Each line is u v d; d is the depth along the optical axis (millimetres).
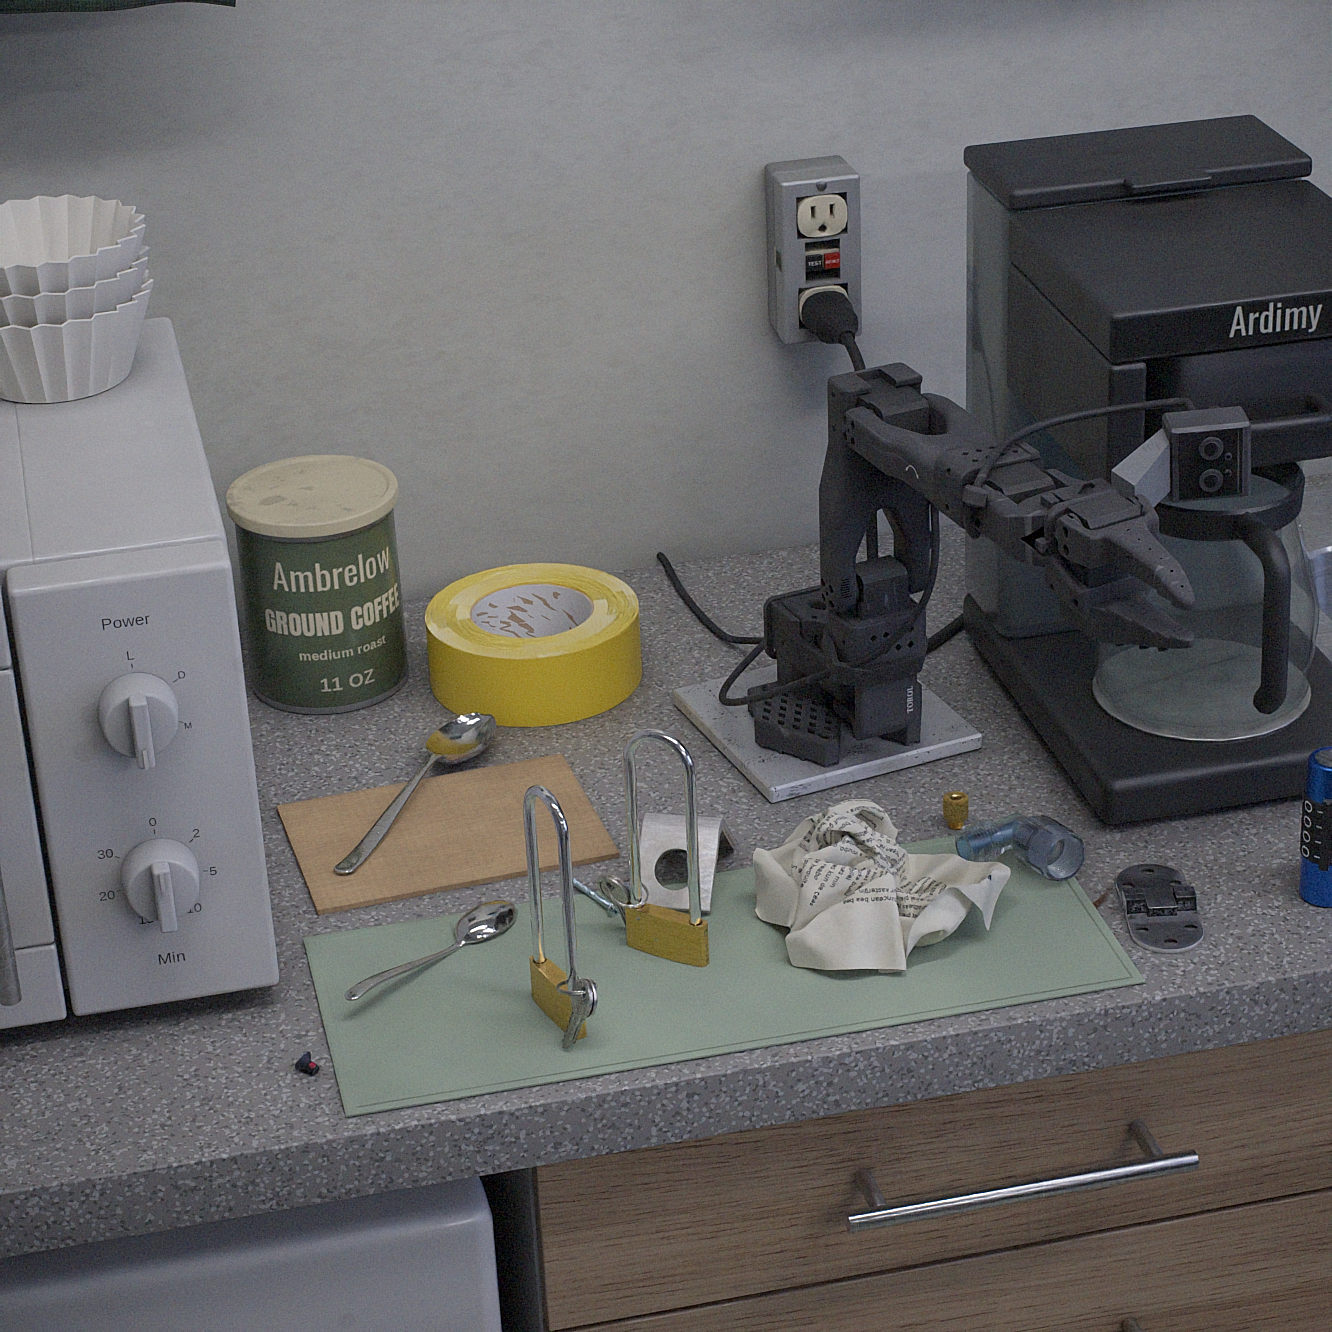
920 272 2094
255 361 2012
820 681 1860
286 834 1824
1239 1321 1809
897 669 1804
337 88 1944
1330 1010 1668
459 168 1986
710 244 2049
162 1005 1667
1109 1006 1632
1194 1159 1689
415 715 1950
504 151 1988
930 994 1644
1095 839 1783
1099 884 1740
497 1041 1621
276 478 1958
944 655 1995
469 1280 1632
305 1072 1606
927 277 2097
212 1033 1641
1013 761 1868
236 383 2016
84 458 1654
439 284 2018
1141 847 1773
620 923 1719
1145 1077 1710
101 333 1708
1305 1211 1783
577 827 1812
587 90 1982
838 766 1849
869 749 1866
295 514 1907
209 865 1610
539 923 1628
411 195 1986
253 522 1900
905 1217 1658
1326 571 2114
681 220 2037
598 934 1710
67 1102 1590
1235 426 1566
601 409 2085
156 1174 1539
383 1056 1613
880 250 2080
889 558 1804
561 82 1976
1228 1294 1798
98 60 1901
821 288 2030
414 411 2054
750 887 1748
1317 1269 1805
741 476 2132
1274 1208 1776
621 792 1853
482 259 2017
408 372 2040
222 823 1600
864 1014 1630
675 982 1664
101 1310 1585
